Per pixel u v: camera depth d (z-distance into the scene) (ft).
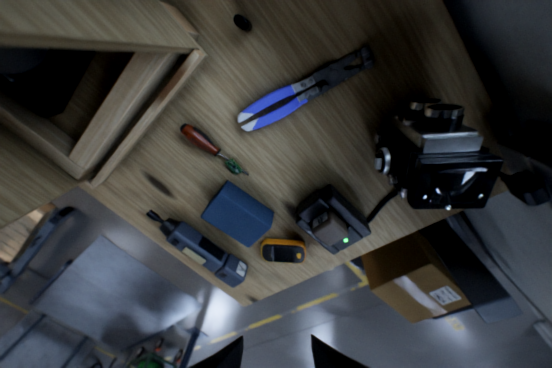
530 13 0.705
